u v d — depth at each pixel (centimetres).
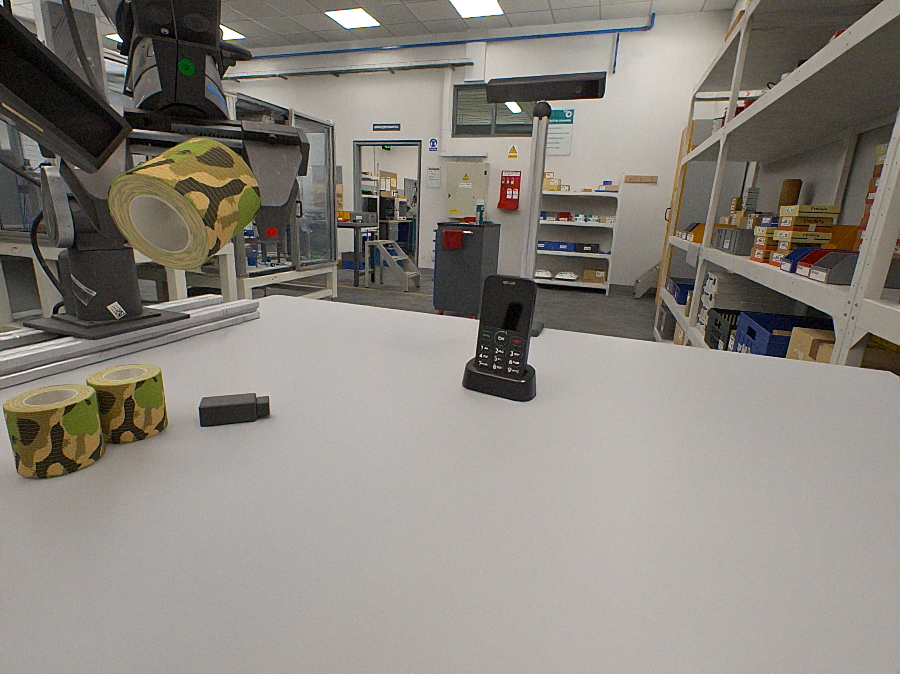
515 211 708.3
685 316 296.7
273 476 33.2
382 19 643.2
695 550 27.6
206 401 40.5
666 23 591.4
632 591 24.4
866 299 95.4
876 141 212.1
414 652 20.5
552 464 36.4
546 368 58.9
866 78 152.8
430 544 27.1
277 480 32.7
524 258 73.2
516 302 48.4
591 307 555.9
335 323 76.7
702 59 587.8
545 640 21.4
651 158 632.0
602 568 25.9
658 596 24.1
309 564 25.3
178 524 27.9
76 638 20.5
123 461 34.3
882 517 31.5
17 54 18.5
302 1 597.2
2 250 290.4
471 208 707.5
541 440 40.1
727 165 414.0
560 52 638.4
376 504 30.6
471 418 43.8
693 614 23.1
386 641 21.0
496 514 30.1
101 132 20.8
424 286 654.5
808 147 278.2
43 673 18.9
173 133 28.6
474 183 697.1
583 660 20.5
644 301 610.7
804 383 57.4
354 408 44.9
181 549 25.9
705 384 55.6
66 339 52.4
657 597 24.0
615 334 433.5
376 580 24.4
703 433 42.8
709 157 360.5
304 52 760.6
